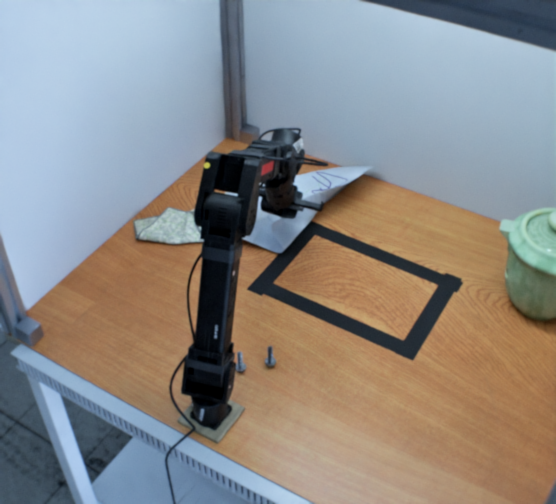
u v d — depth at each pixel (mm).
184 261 1644
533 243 1397
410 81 1642
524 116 1542
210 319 1234
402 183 1820
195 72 1762
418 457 1279
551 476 1243
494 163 1649
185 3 1632
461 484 1238
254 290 1577
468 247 1668
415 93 1653
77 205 1565
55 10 1313
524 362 1427
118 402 1374
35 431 2390
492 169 1660
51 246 1538
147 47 1577
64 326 1507
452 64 1562
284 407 1360
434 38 1549
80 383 1406
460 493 1225
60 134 1444
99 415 1401
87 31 1404
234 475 1261
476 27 606
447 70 1577
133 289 1583
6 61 1259
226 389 1266
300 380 1405
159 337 1485
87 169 1552
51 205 1494
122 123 1598
